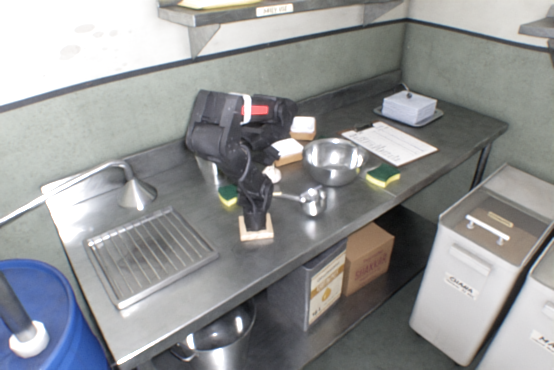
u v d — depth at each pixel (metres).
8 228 0.994
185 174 1.212
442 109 1.645
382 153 1.301
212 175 1.132
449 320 1.372
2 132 0.888
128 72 1.042
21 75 0.864
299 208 1.048
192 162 1.278
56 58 0.903
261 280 0.835
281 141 1.294
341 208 1.045
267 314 1.507
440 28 1.630
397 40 1.768
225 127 0.653
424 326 1.494
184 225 0.962
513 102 1.484
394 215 2.034
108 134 1.081
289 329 1.446
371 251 1.515
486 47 1.493
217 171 1.124
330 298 1.469
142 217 0.994
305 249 0.908
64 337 0.766
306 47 1.424
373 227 1.631
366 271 1.564
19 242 1.031
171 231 0.967
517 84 1.443
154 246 0.920
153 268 0.837
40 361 0.737
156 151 1.182
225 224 0.993
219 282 0.825
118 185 1.148
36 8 0.824
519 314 1.105
